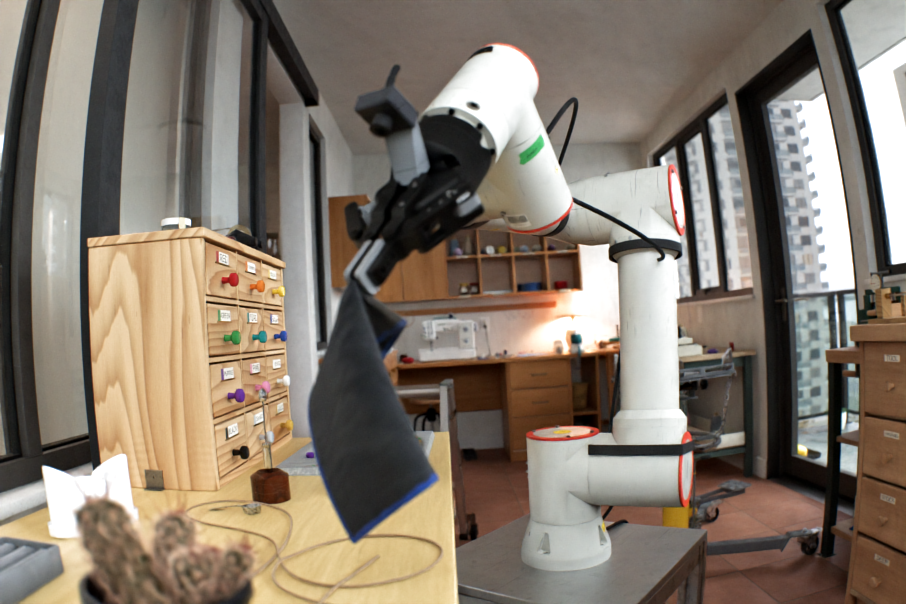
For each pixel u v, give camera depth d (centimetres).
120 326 83.4
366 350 40.3
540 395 429.5
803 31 235.9
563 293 467.3
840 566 171.9
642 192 91.7
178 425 82.3
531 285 469.3
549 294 491.7
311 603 44.5
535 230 65.1
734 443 314.9
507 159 59.9
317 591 47.1
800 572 176.7
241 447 90.0
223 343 90.9
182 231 83.9
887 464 132.2
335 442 40.3
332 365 41.7
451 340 489.6
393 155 48.4
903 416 126.9
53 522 55.3
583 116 430.7
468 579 87.4
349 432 39.4
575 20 282.7
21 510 71.8
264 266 116.5
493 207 64.8
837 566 172.8
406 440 38.6
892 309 148.6
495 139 52.3
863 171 214.4
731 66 317.2
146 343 83.2
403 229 45.0
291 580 49.5
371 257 43.4
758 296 314.9
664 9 268.0
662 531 99.3
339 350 41.3
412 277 465.9
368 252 43.8
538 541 90.8
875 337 136.8
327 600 45.2
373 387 39.4
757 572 186.3
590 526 89.9
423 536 61.3
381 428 38.5
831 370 190.2
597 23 285.7
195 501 75.8
